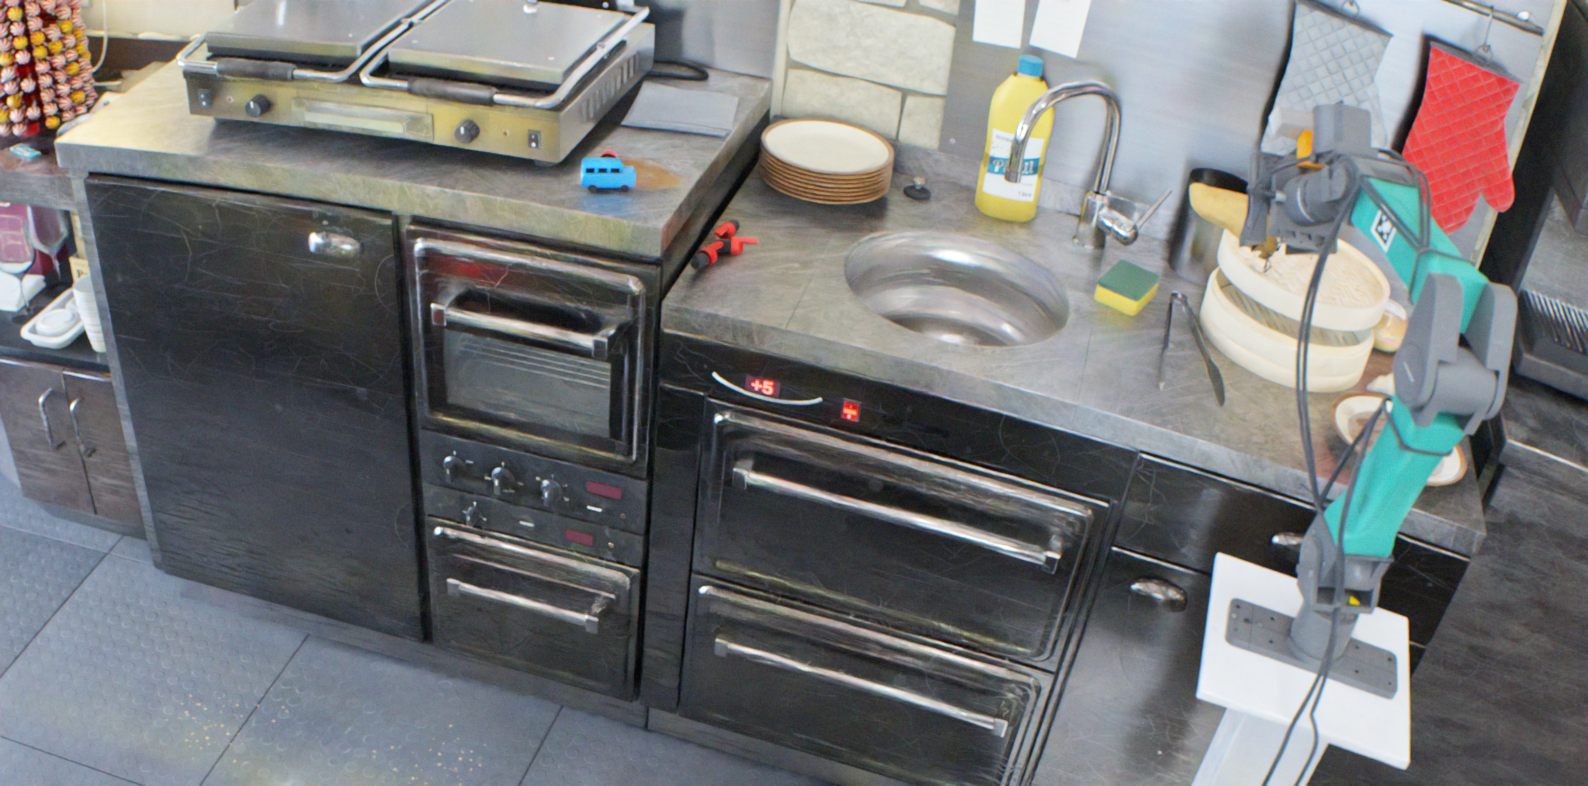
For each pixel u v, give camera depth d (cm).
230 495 242.9
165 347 223.5
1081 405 171.2
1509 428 166.3
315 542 243.4
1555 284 175.1
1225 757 150.7
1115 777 211.8
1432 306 106.6
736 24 206.2
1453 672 195.4
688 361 190.3
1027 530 186.7
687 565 216.4
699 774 248.9
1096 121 193.1
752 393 189.9
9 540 292.4
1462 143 163.7
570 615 225.9
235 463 236.9
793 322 182.0
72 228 285.5
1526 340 173.2
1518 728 196.3
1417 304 109.1
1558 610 179.6
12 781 249.1
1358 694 137.7
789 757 246.7
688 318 185.3
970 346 178.9
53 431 267.0
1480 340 108.3
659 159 190.2
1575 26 156.3
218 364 222.1
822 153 204.4
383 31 190.8
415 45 185.1
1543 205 168.2
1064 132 196.5
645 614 227.0
